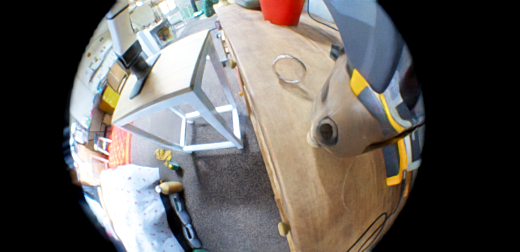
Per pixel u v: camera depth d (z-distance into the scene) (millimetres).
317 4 189
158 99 184
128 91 237
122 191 319
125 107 203
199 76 223
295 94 96
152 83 207
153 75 223
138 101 193
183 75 190
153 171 617
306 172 70
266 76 108
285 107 92
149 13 1786
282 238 487
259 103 96
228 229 565
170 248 276
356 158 65
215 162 781
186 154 827
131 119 225
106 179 358
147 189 489
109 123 1150
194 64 199
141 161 841
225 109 782
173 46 280
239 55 127
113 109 1276
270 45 131
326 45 128
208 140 853
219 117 337
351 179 59
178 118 973
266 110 93
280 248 440
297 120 87
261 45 133
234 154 790
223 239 523
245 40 143
